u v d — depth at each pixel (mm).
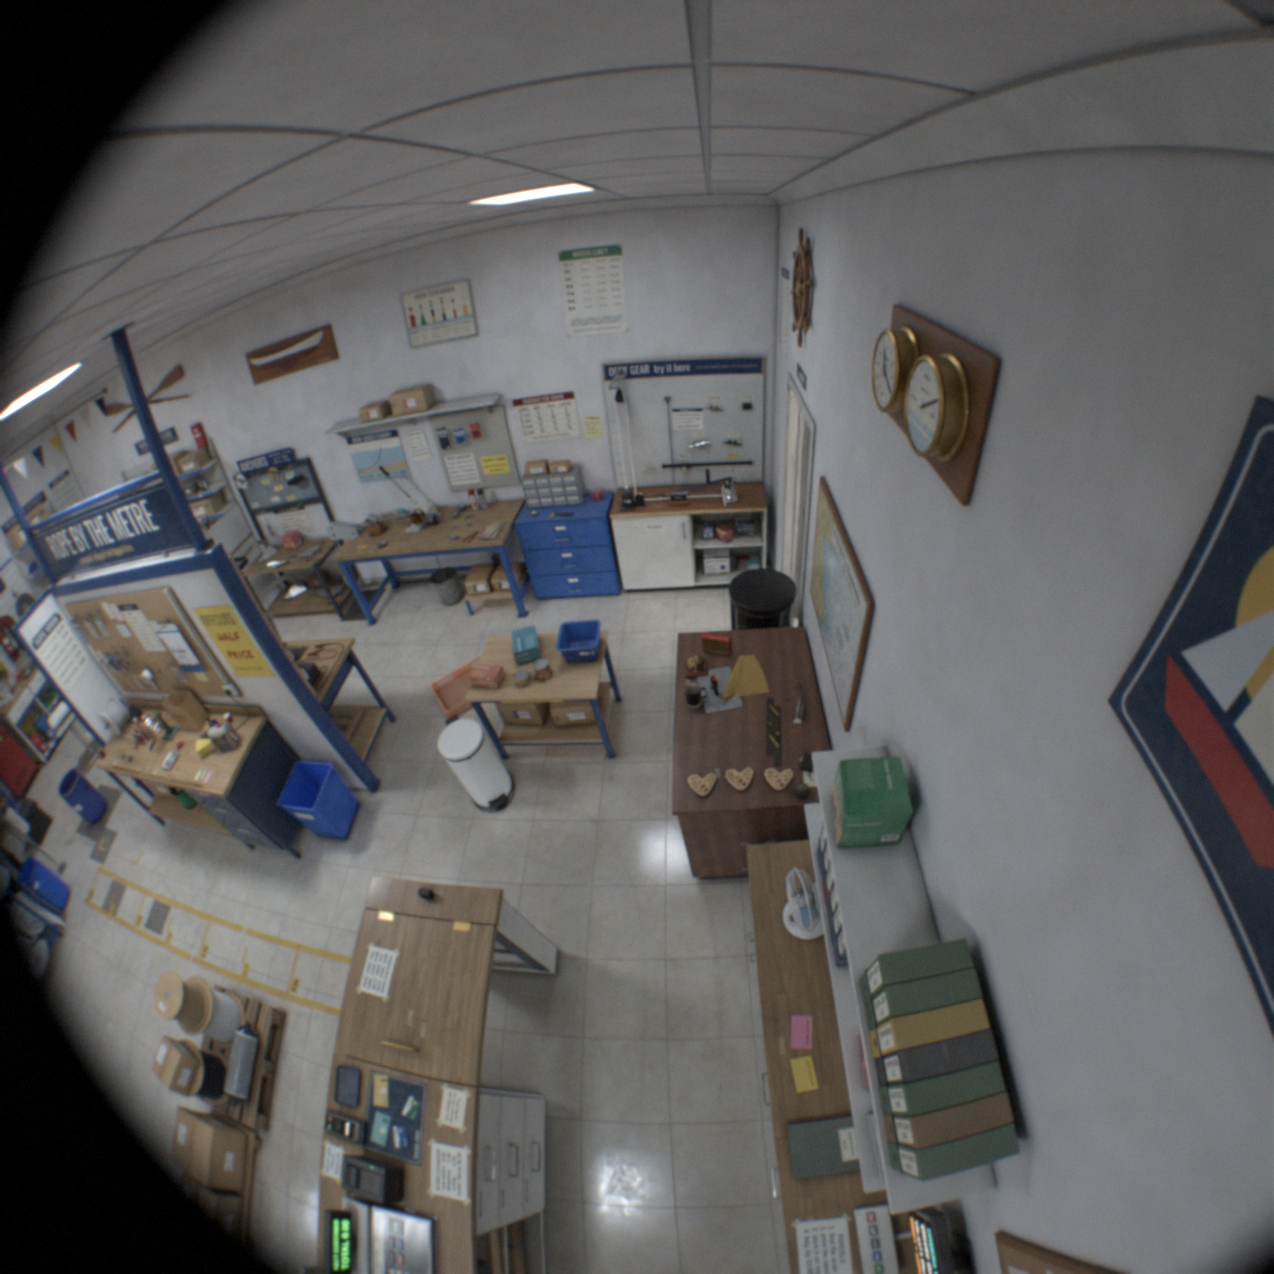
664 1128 1829
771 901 1995
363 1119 1071
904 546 1451
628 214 3222
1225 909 377
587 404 4171
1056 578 754
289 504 4196
